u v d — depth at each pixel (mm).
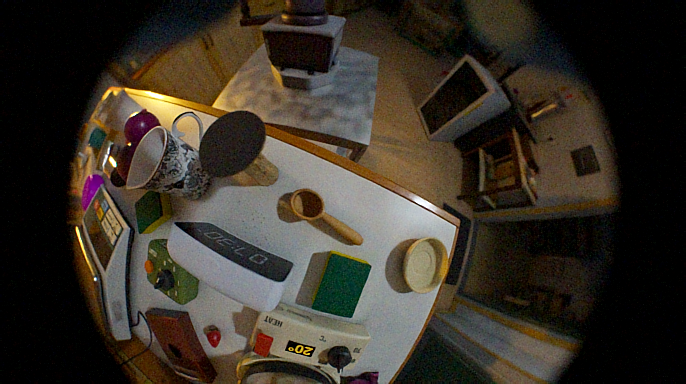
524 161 702
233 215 161
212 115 170
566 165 411
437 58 1991
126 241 83
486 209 1247
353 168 203
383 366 166
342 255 167
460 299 1124
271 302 100
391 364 168
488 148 1215
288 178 183
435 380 526
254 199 170
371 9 2056
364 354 165
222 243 119
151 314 79
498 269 1454
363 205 198
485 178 1154
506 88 736
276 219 172
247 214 165
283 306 146
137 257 104
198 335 116
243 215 164
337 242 184
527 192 671
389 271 192
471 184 1485
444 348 669
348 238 171
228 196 163
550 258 1382
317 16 183
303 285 167
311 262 174
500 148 1103
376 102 1345
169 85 427
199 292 132
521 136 753
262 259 134
